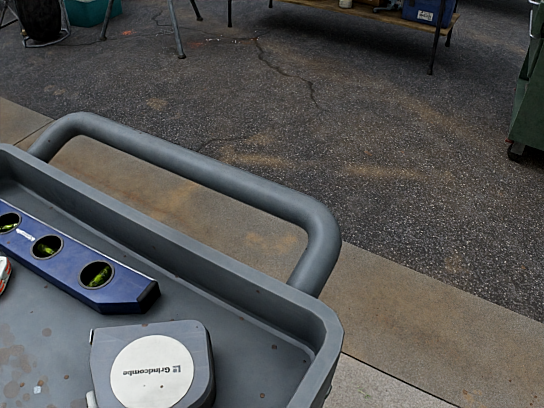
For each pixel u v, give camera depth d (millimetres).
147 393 241
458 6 3878
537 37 1574
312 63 2657
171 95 2322
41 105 2271
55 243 378
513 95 2407
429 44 2994
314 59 2707
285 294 294
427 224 1559
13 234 372
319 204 345
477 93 2402
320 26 3216
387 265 1411
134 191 1703
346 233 1525
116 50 2861
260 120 2114
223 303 339
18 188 450
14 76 2597
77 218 411
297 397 237
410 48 2912
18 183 455
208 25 3224
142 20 3364
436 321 1242
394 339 1201
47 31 2985
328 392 290
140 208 1628
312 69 2586
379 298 1312
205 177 384
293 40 2968
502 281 1347
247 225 1558
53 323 321
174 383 247
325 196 1679
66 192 393
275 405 277
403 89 2403
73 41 3044
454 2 2447
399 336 1209
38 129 2079
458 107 2258
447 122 2129
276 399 280
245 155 1886
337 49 2849
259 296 307
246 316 330
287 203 350
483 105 2288
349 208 1626
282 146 1940
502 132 2071
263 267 1412
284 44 2905
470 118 2169
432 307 1280
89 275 352
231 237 1514
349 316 1265
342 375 1110
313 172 1795
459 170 1816
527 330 1198
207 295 345
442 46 2977
